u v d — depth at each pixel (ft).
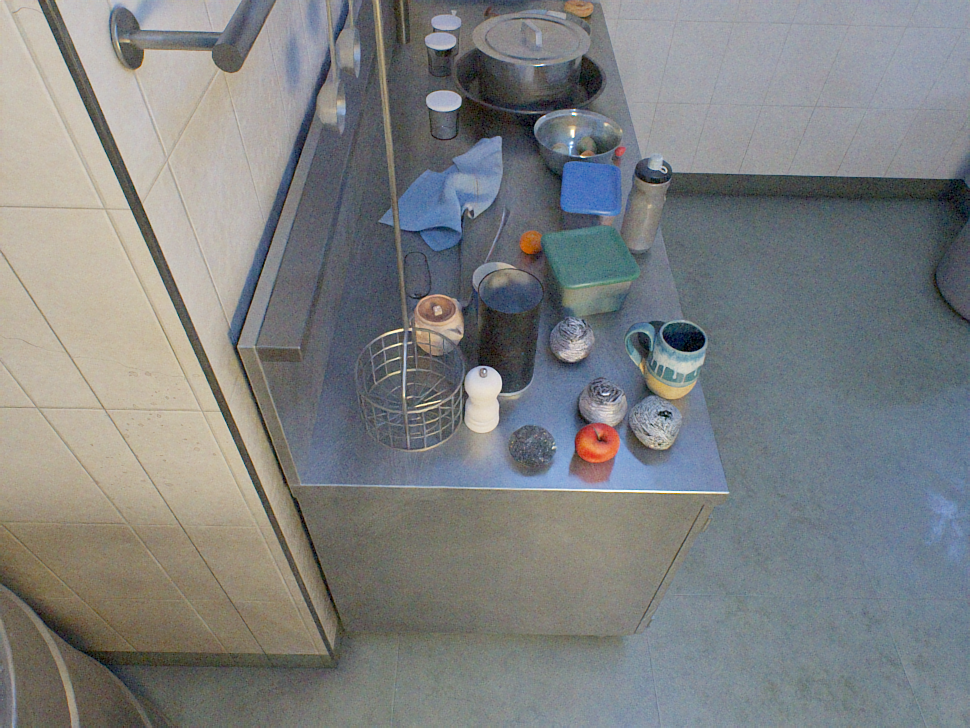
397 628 4.925
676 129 8.659
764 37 7.782
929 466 6.510
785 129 8.645
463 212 4.708
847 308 7.932
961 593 5.683
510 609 4.634
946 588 5.709
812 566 5.812
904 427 6.810
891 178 9.176
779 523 6.074
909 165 9.023
